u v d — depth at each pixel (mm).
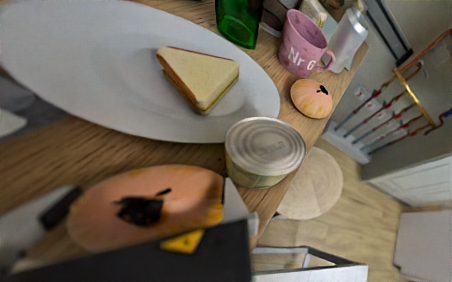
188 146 176
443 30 593
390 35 626
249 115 223
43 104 118
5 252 69
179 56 163
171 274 69
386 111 983
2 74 115
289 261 758
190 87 163
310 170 556
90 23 144
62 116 126
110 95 141
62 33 132
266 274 276
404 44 643
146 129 149
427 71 733
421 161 898
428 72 736
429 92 823
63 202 90
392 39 636
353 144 1215
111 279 62
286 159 168
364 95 891
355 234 1108
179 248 79
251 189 208
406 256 1263
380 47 678
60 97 122
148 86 164
